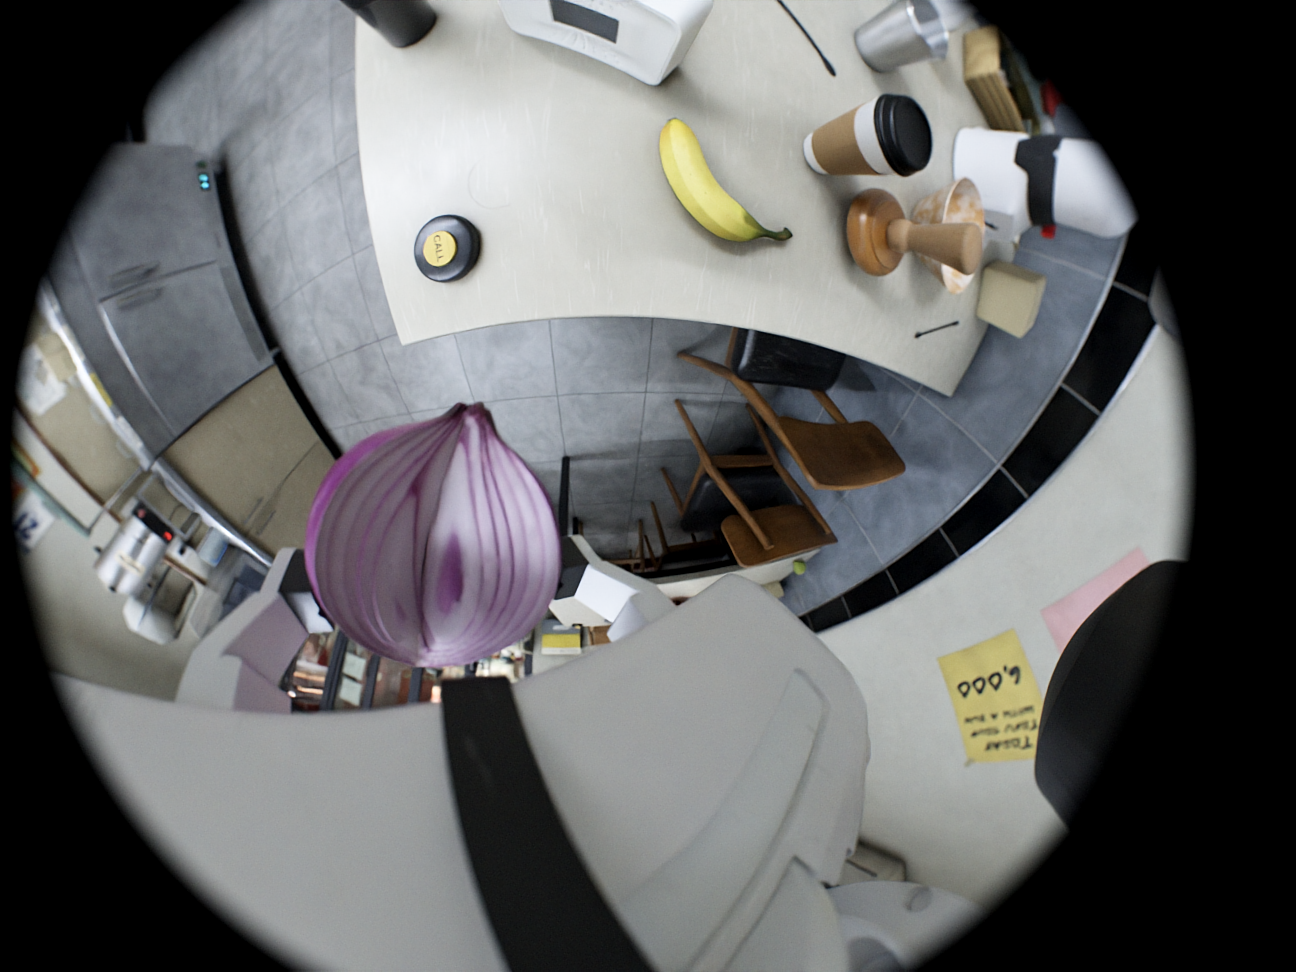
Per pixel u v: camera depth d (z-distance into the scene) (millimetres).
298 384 732
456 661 51
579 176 117
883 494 521
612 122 81
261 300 358
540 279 180
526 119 73
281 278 358
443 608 52
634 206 138
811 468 353
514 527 58
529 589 56
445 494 56
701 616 57
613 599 76
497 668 8581
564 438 1224
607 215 144
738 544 640
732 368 582
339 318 608
